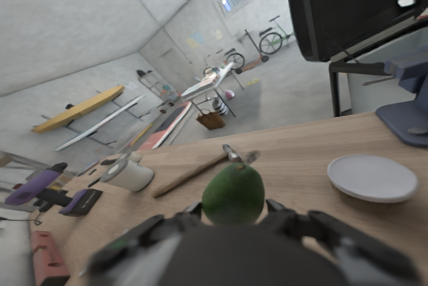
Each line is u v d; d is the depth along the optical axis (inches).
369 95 35.35
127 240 3.07
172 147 25.61
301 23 36.38
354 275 2.07
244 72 168.85
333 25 37.27
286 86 89.06
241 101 106.11
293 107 68.83
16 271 16.86
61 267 14.80
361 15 36.27
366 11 35.84
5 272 16.24
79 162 138.60
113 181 17.23
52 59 107.36
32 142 118.52
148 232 3.61
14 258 19.21
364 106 39.29
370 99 35.96
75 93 149.19
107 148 160.00
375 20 36.45
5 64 83.99
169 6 142.30
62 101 139.57
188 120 133.86
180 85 263.62
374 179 5.84
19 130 114.73
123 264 2.64
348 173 6.46
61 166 23.10
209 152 18.46
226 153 15.34
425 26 31.36
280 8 145.43
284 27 157.67
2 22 60.92
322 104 60.41
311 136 12.47
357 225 7.02
